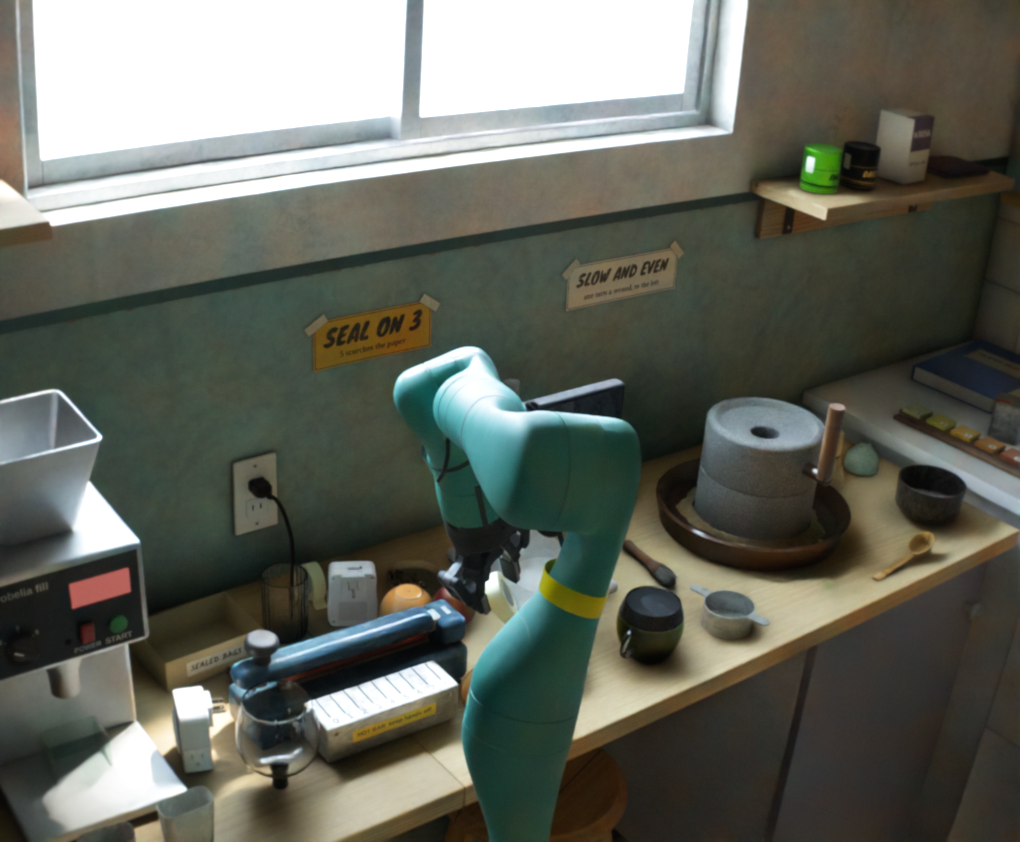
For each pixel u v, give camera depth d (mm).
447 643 1745
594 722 1720
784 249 2413
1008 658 2368
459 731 1687
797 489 2094
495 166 1935
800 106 2285
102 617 1428
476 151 1970
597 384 1875
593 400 1857
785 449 2051
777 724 2157
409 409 1273
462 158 1927
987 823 2487
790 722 2133
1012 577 2335
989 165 2724
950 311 2850
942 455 2393
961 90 2559
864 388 2649
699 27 2157
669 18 2125
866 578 2084
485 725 1046
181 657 1702
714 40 2179
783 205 2338
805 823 2285
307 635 1854
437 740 1667
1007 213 2789
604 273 2155
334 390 1922
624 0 2053
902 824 2567
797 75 2248
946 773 2562
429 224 1906
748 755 2234
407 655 1725
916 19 2386
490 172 1934
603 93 2107
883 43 2355
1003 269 2833
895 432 2469
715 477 2119
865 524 2243
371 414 1983
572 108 2065
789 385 2589
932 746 2492
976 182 2418
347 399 1944
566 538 1064
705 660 1860
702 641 1902
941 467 2380
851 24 2281
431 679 1684
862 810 2414
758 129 2243
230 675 1716
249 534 1933
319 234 1799
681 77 2189
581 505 982
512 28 1947
